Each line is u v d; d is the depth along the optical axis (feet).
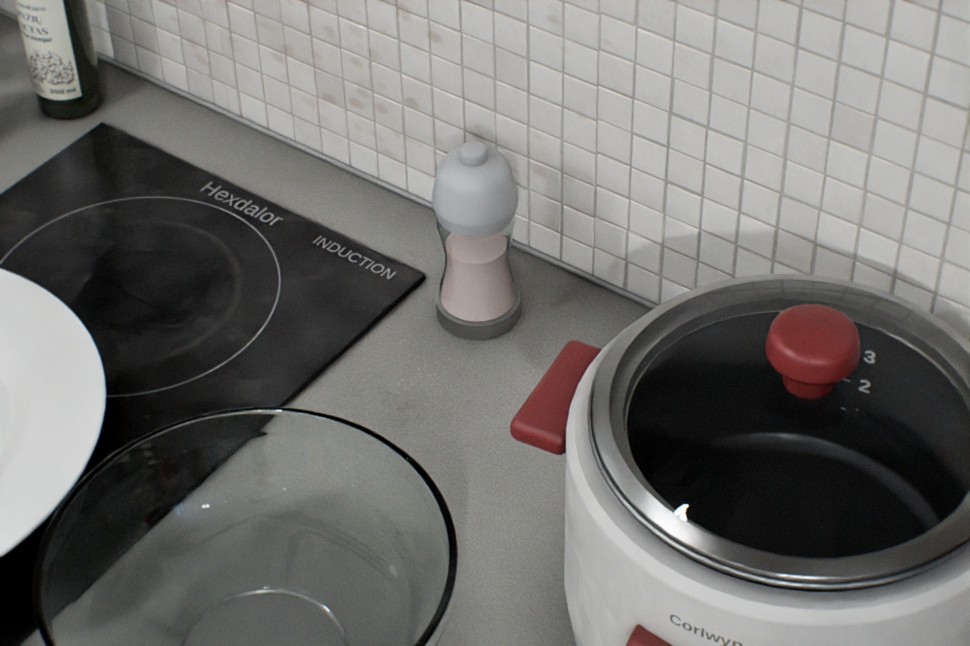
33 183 4.177
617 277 3.877
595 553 2.858
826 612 2.655
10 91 4.467
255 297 3.880
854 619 2.657
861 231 3.395
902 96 3.163
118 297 3.883
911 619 2.681
